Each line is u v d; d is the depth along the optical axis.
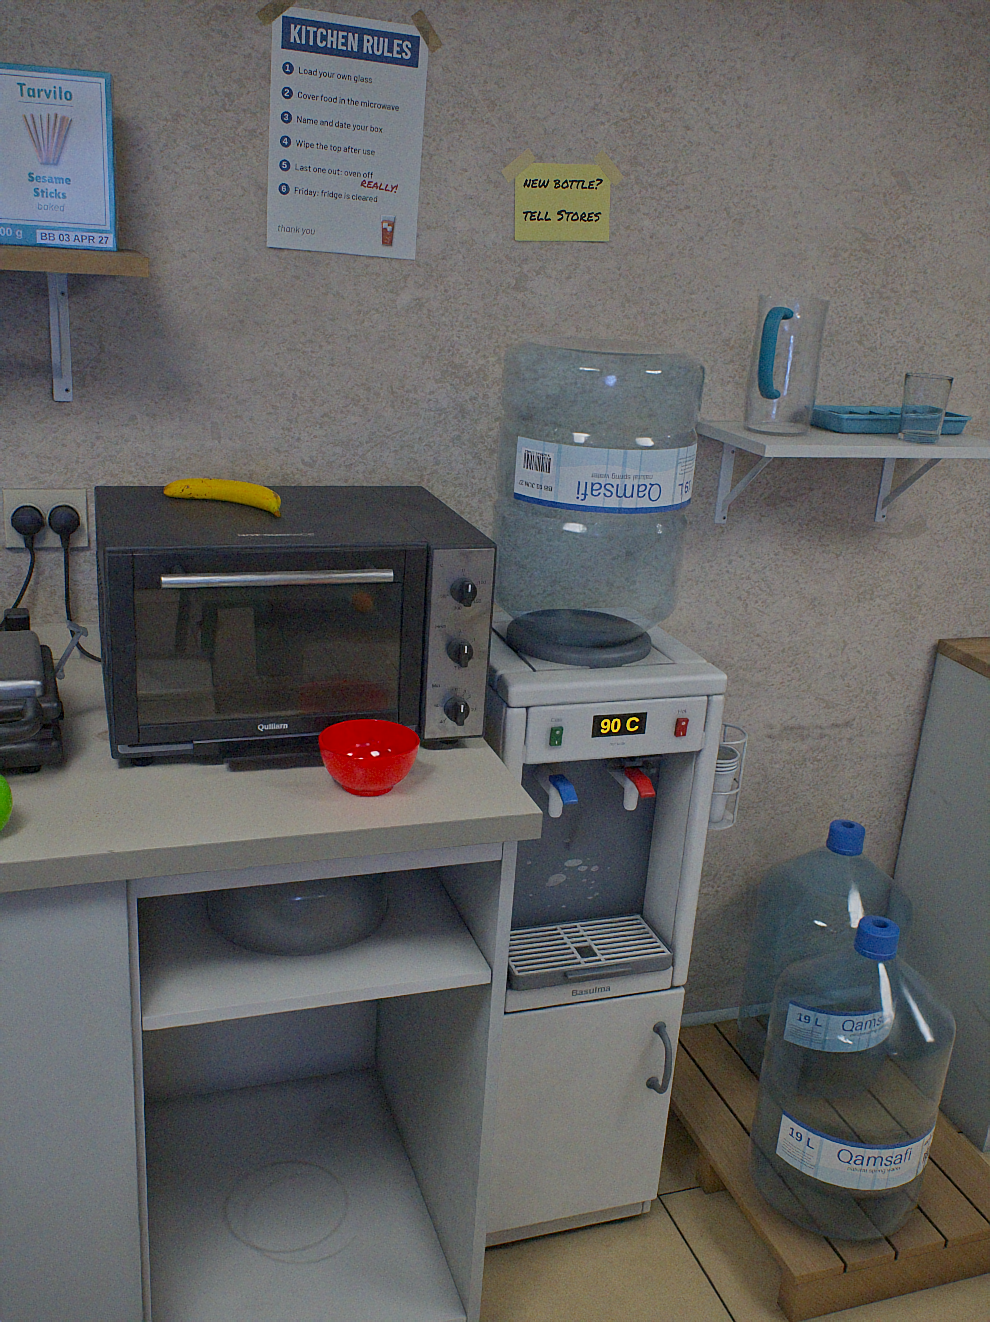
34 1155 1.352
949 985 2.290
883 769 2.347
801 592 2.151
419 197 1.721
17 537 1.689
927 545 2.204
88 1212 1.399
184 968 1.460
